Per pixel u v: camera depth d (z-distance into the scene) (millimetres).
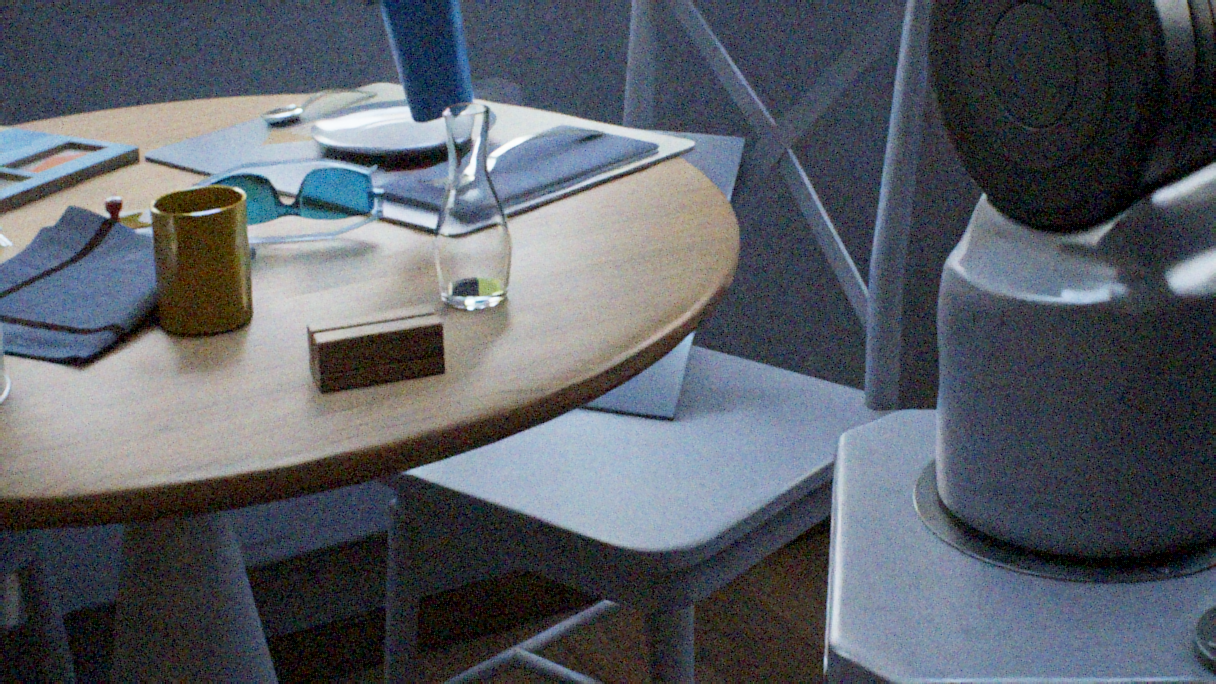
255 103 1997
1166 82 1057
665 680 1879
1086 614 1090
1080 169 1095
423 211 1623
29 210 1701
